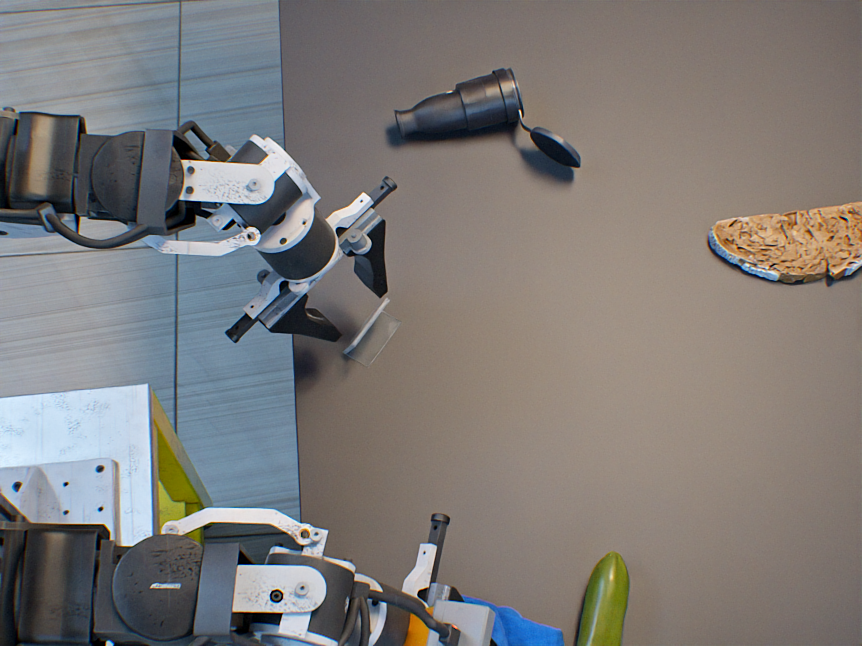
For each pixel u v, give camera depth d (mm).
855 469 1143
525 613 1093
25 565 797
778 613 1094
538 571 1107
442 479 1139
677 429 1157
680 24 1326
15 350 1941
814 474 1141
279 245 1000
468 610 832
